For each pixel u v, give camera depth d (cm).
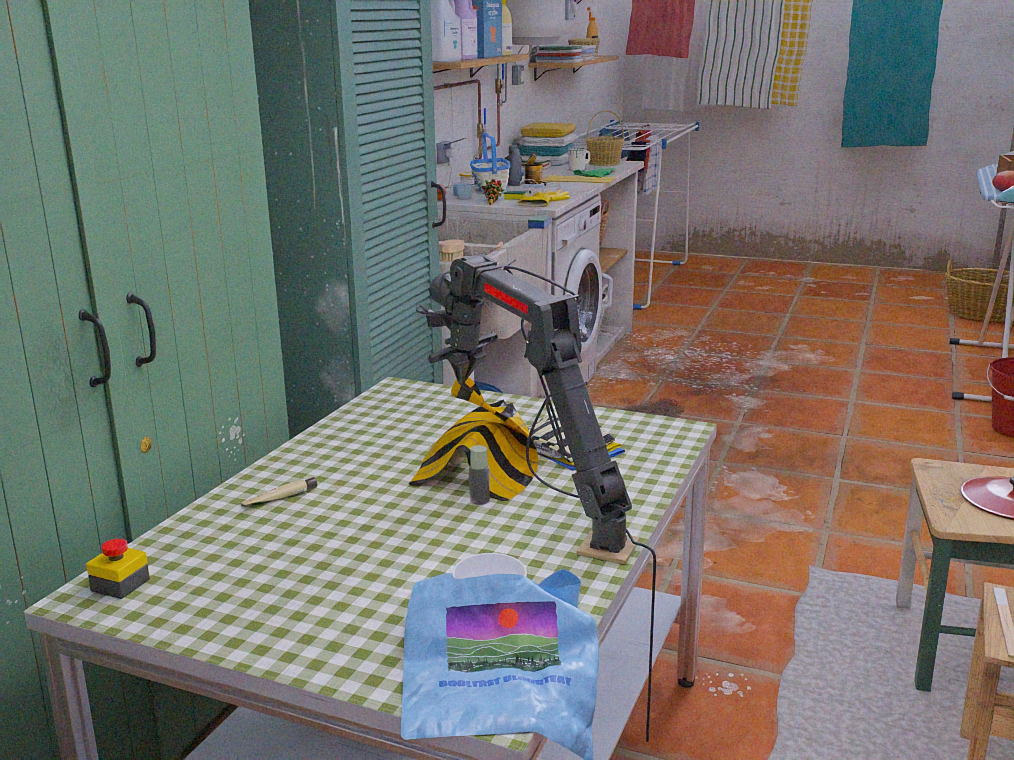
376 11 273.8
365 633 158.9
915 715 247.0
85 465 187.7
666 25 603.3
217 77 209.9
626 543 182.5
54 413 179.3
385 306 297.4
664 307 582.5
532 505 198.9
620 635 238.8
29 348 172.4
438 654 151.9
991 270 566.5
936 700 252.2
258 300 232.1
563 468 214.8
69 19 171.1
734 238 694.3
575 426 178.0
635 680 222.9
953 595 296.2
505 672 147.4
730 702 252.0
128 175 189.3
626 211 513.2
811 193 666.4
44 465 178.6
